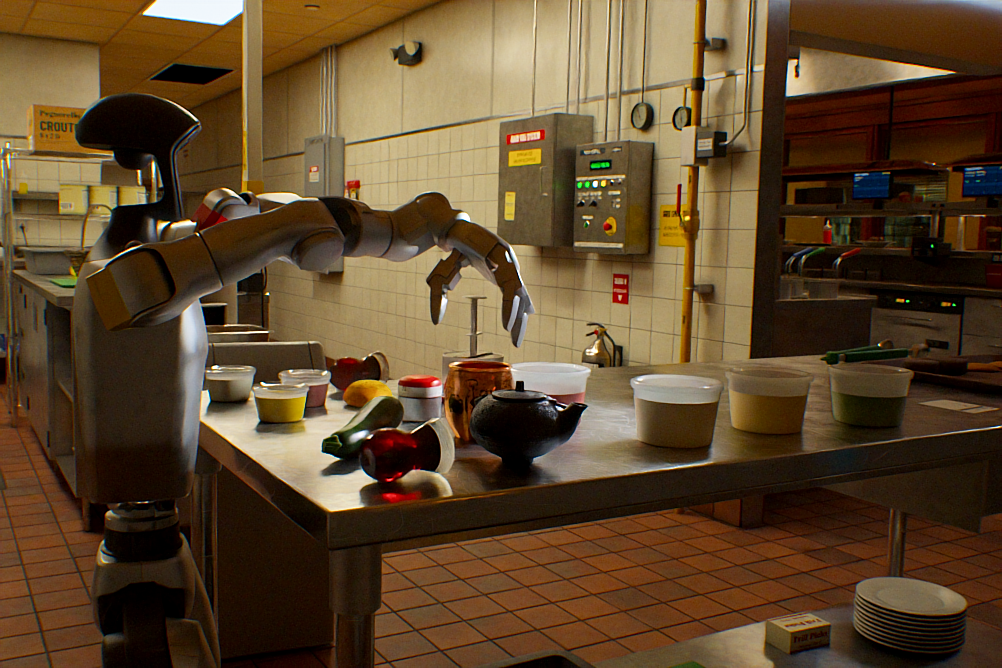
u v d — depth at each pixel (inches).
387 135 268.64
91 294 40.82
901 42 162.49
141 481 44.70
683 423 48.23
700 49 154.28
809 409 60.85
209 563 61.05
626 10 176.01
